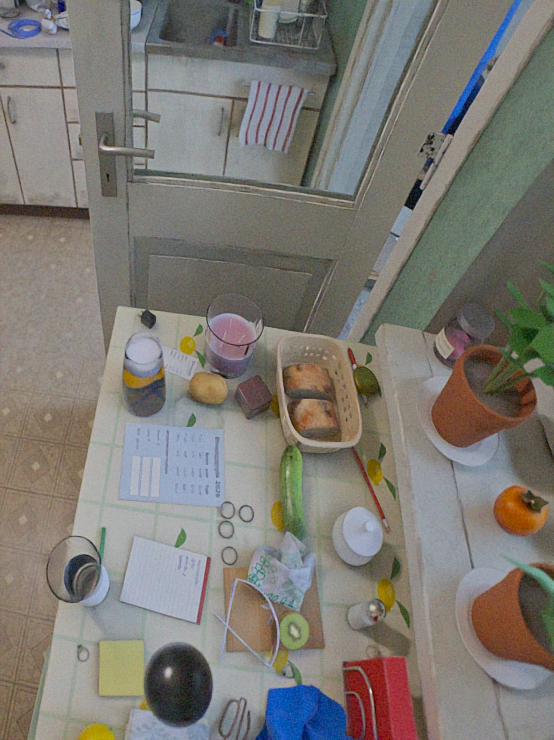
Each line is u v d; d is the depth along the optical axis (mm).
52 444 1679
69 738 612
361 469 808
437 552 619
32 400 1767
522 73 598
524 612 495
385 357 799
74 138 1865
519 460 691
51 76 1648
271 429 851
